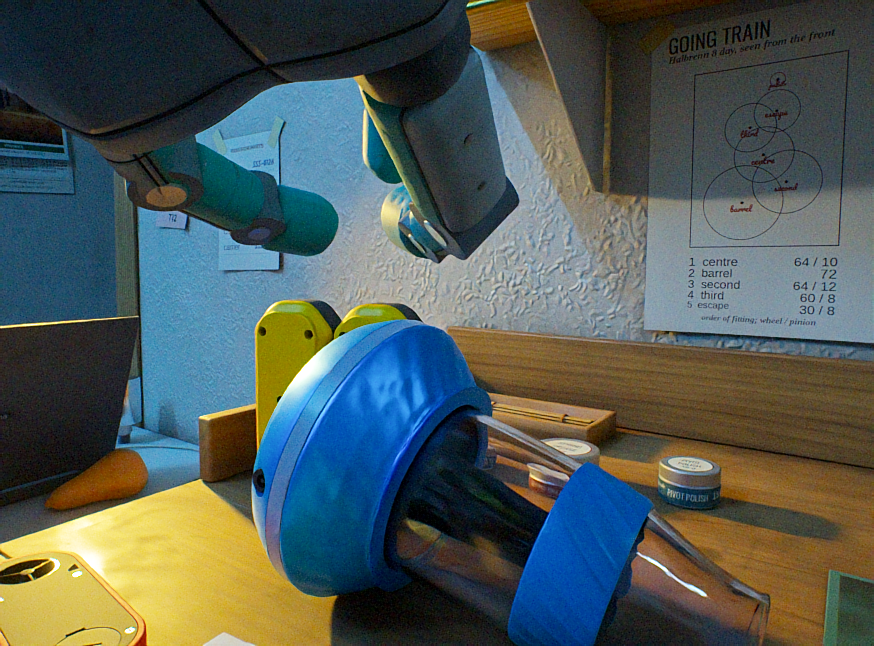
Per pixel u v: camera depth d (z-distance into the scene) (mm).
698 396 589
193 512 414
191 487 459
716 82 586
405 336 285
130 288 1178
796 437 544
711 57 587
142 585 321
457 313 770
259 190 172
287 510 252
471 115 100
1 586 280
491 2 451
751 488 469
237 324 1016
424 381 277
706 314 601
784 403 548
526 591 234
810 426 537
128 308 1186
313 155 894
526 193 707
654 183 624
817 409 534
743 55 571
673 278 617
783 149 557
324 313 437
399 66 84
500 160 118
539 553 234
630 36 629
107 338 838
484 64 727
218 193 159
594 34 612
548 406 652
